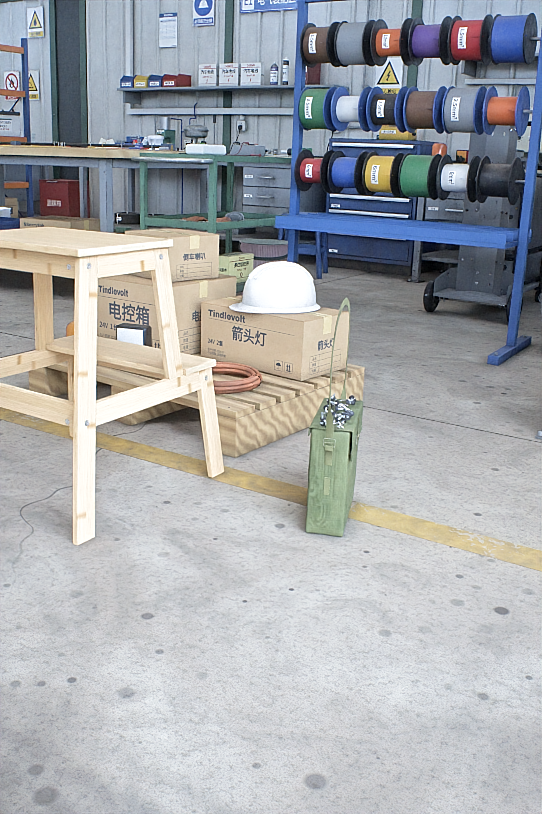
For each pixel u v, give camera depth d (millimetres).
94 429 1809
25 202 8927
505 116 3494
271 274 2702
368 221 3887
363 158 3920
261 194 6414
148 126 7808
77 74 8122
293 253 4250
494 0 5889
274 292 2690
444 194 3780
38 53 8332
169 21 7384
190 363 2108
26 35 8355
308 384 2620
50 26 8139
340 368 2810
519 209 4606
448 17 3554
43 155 4243
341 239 6416
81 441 1779
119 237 1963
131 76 7633
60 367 2748
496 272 4646
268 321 2683
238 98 7214
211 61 7273
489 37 3402
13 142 5027
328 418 1784
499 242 3474
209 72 7143
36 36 8271
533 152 3500
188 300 2874
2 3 8438
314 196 6563
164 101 7642
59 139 8450
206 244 2944
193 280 2933
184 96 7511
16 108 8675
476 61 6011
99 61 7938
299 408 2575
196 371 2090
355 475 2047
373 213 6185
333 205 6382
